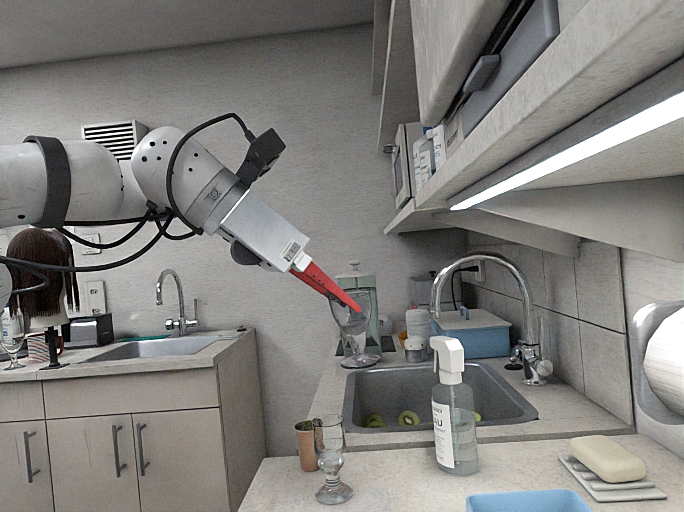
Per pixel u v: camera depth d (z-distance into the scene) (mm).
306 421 690
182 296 1930
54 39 1823
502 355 1188
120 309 2015
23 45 1847
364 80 1932
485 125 283
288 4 1724
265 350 1978
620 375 725
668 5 116
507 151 294
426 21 441
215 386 1452
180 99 1982
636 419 708
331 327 1959
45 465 1491
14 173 407
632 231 552
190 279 1993
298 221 1960
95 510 1484
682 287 577
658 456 612
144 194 521
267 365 1979
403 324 1827
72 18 1686
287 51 1950
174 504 1467
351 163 1941
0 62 1972
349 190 1944
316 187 1952
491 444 693
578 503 468
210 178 481
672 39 138
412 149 1183
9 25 1694
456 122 473
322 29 1939
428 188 547
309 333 1965
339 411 897
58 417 1486
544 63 189
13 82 2027
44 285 508
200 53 1973
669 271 599
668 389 259
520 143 272
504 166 346
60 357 1676
